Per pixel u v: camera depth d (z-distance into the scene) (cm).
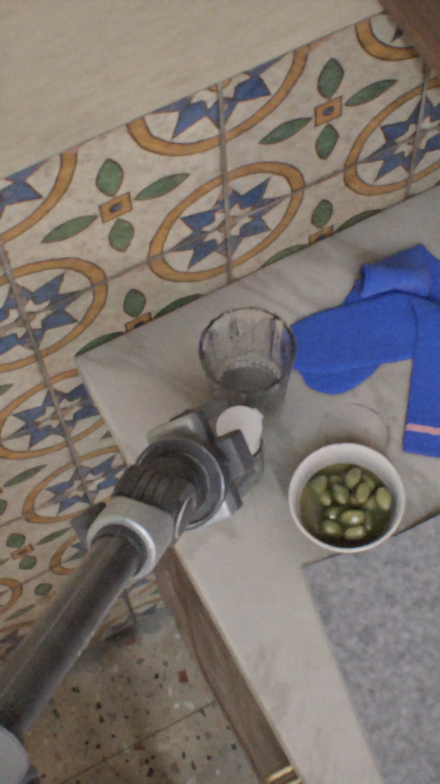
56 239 103.9
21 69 85.3
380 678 106.9
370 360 119.1
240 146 105.7
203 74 95.4
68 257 107.0
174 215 109.6
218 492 91.5
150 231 109.8
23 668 67.5
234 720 172.3
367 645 108.1
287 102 103.7
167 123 98.3
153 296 119.4
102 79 90.2
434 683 106.6
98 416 134.6
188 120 99.2
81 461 141.9
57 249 105.2
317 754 104.7
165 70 92.8
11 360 116.4
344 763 104.3
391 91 109.9
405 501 113.9
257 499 114.4
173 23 88.9
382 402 118.1
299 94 103.6
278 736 106.8
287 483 115.0
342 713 106.1
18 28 81.9
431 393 117.7
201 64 94.2
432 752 104.1
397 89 110.1
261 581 111.2
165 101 95.8
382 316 121.0
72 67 87.6
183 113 98.2
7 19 80.8
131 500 81.8
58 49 85.4
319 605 109.8
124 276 113.9
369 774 103.9
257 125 104.4
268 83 100.3
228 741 193.7
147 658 199.6
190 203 109.3
